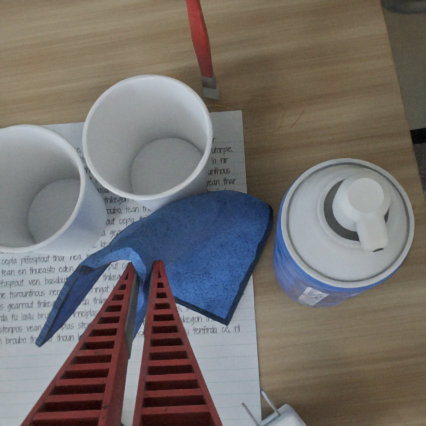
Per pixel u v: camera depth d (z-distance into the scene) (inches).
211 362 16.62
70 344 17.01
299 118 18.00
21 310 17.33
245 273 16.93
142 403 8.68
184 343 9.75
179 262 16.50
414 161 17.47
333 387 16.28
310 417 16.15
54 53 19.07
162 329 10.23
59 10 19.39
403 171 17.42
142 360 9.45
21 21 19.40
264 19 18.79
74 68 18.90
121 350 9.84
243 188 17.63
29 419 8.50
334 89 18.12
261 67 18.44
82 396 8.85
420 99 42.20
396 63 35.80
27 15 19.43
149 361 9.43
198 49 15.27
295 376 16.41
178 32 18.91
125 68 18.77
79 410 8.91
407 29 31.82
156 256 12.14
